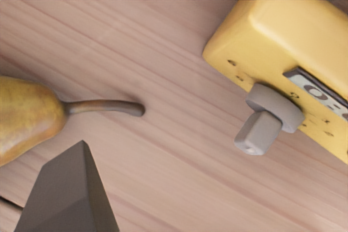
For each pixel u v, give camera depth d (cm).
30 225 13.4
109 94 31.5
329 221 32.0
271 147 31.6
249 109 31.3
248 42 24.3
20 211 32.7
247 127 27.7
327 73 22.5
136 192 32.2
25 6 31.0
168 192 32.1
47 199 13.6
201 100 31.4
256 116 27.5
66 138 31.9
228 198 32.1
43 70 31.4
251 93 27.7
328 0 30.4
